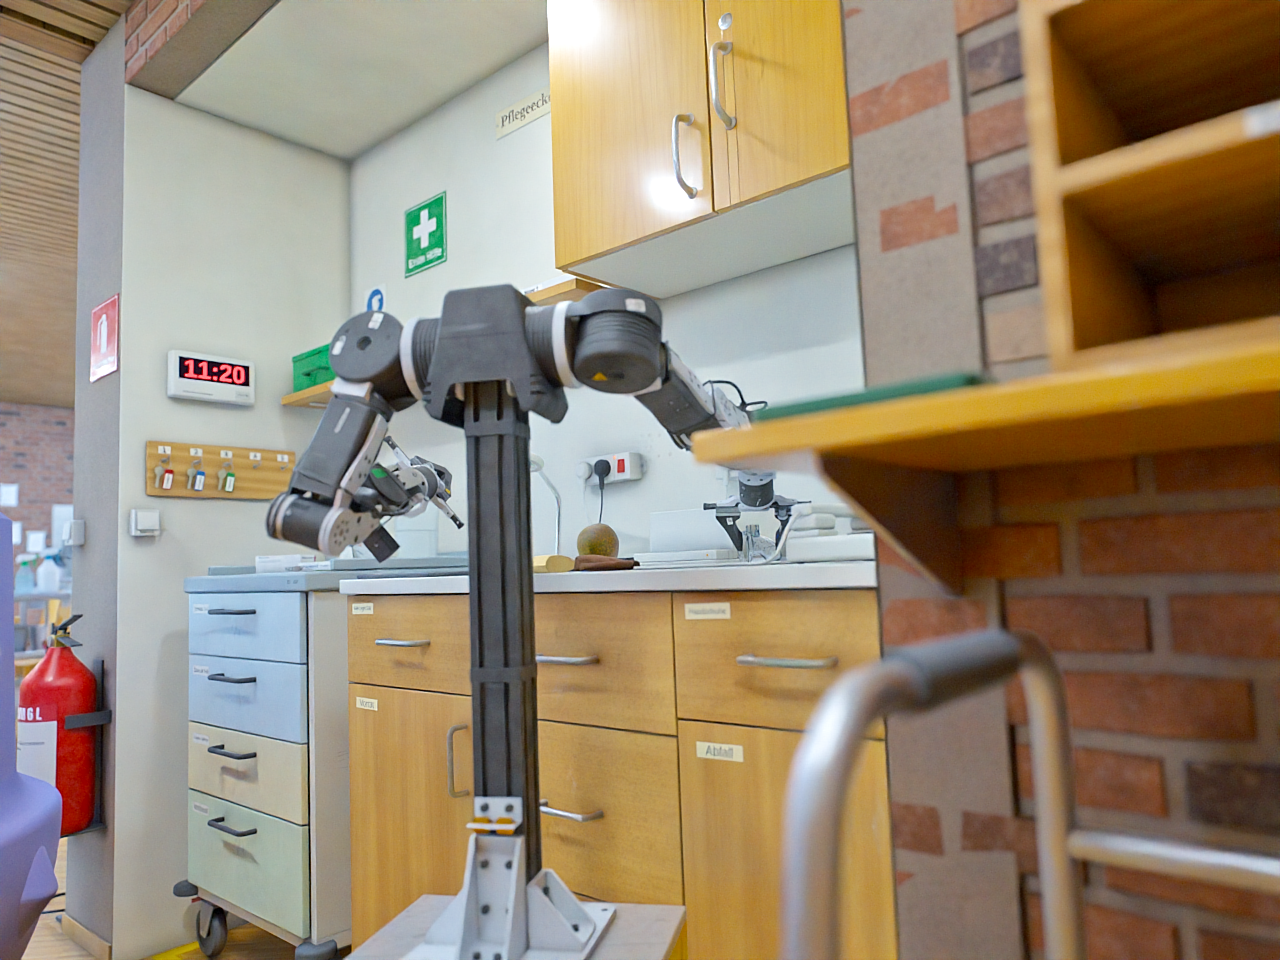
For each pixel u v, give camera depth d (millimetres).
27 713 2095
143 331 2282
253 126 2544
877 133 871
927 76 839
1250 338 438
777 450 603
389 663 1674
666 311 1897
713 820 1166
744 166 1408
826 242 1601
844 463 652
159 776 2218
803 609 1090
